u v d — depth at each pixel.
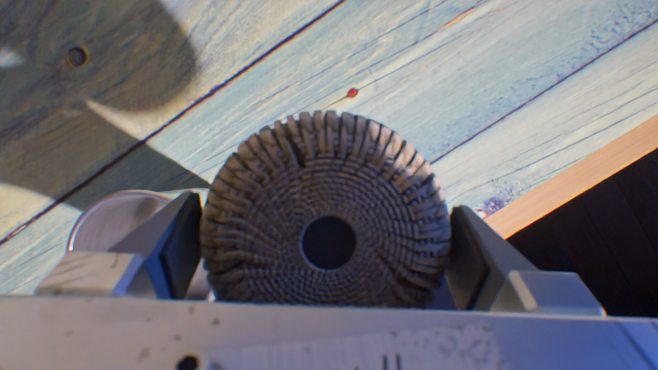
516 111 0.243
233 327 0.052
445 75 0.241
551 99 0.241
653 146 0.245
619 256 1.193
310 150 0.089
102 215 0.181
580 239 1.188
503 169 0.249
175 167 0.254
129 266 0.070
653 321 0.059
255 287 0.089
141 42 0.243
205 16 0.239
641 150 0.246
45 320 0.051
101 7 0.240
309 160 0.089
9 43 0.245
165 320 0.052
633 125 0.242
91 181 0.258
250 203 0.088
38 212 0.262
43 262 0.267
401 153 0.092
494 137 0.246
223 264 0.089
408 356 0.050
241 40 0.241
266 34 0.240
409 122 0.246
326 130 0.091
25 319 0.051
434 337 0.053
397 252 0.090
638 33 0.234
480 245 0.092
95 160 0.255
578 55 0.237
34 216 0.262
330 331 0.053
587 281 1.208
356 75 0.242
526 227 1.187
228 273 0.090
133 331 0.051
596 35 0.235
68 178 0.258
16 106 0.251
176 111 0.249
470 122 0.245
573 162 0.247
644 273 1.199
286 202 0.089
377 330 0.054
